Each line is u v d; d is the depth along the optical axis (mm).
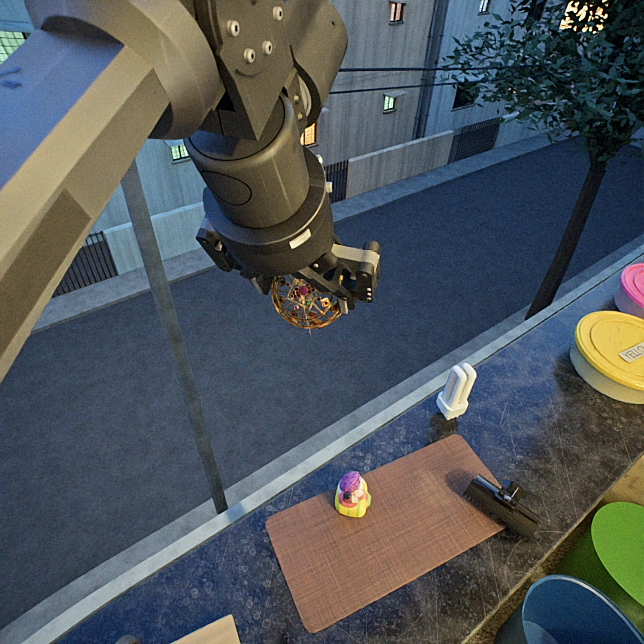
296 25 204
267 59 172
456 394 605
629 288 814
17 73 118
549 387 706
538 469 602
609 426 655
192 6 134
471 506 561
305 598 480
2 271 98
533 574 1324
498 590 492
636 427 655
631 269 864
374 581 495
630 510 1170
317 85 224
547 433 644
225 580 492
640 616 1066
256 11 155
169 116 142
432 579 499
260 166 206
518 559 517
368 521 544
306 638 455
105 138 115
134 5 117
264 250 256
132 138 124
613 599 1098
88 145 111
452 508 558
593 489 582
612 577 1061
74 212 112
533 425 654
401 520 546
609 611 1030
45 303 111
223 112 177
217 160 205
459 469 597
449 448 620
